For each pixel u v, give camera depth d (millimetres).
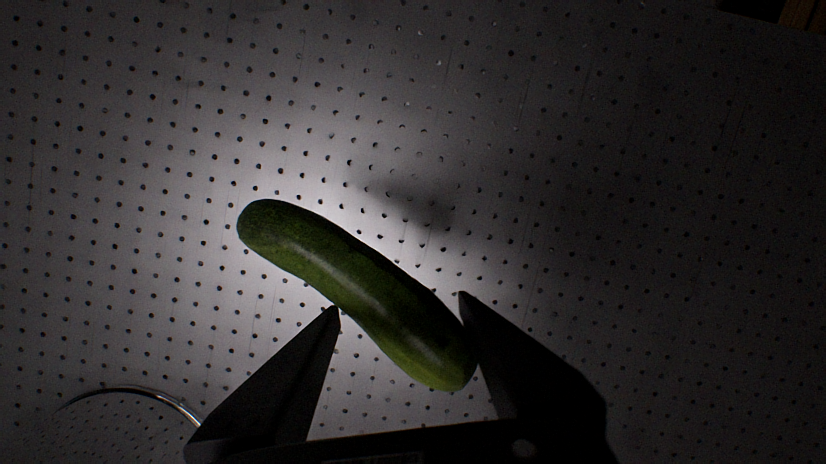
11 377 392
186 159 359
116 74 347
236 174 362
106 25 341
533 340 132
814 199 368
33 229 369
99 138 356
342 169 361
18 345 387
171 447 355
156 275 381
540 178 364
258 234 181
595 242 374
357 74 348
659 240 374
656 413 402
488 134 357
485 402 399
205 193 364
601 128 357
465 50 346
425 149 359
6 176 361
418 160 361
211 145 357
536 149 360
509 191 365
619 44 346
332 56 346
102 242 371
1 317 382
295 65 347
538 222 370
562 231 372
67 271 375
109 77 348
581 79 350
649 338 389
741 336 389
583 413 99
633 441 407
